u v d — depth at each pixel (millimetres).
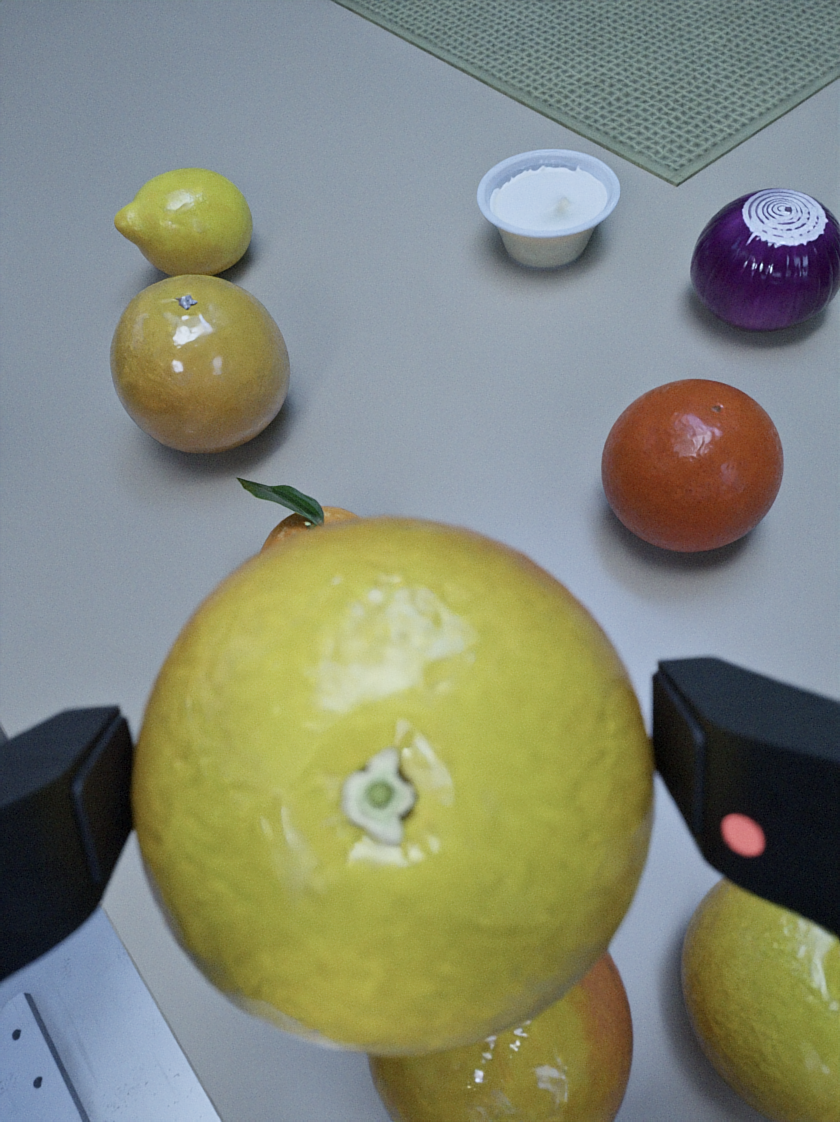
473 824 93
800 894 95
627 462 330
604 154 529
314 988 96
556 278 470
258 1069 274
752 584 352
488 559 110
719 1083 259
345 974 95
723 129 526
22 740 109
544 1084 206
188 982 291
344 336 462
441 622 100
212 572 385
